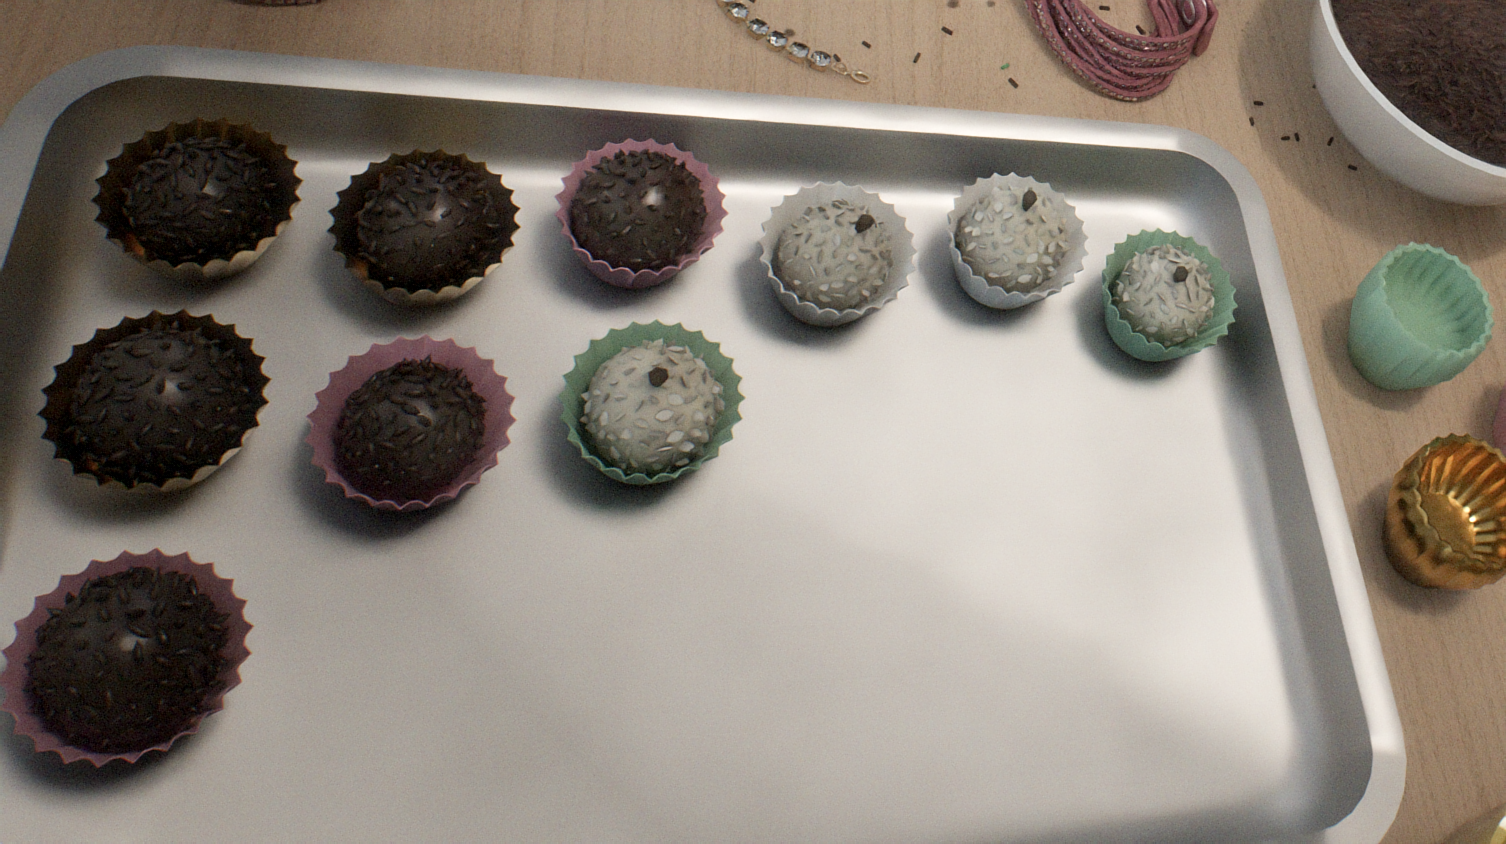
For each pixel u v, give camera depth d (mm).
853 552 339
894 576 340
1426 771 365
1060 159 426
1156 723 343
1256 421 404
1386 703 351
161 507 284
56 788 247
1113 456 385
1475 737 376
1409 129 441
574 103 364
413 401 292
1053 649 344
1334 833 325
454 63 378
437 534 304
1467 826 351
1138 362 407
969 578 347
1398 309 442
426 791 273
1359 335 427
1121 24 492
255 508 291
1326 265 461
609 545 317
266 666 274
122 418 266
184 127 315
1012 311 401
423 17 383
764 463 344
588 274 356
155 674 243
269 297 319
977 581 347
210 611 258
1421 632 390
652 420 312
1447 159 443
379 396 290
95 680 237
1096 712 339
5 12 335
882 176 406
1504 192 459
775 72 420
